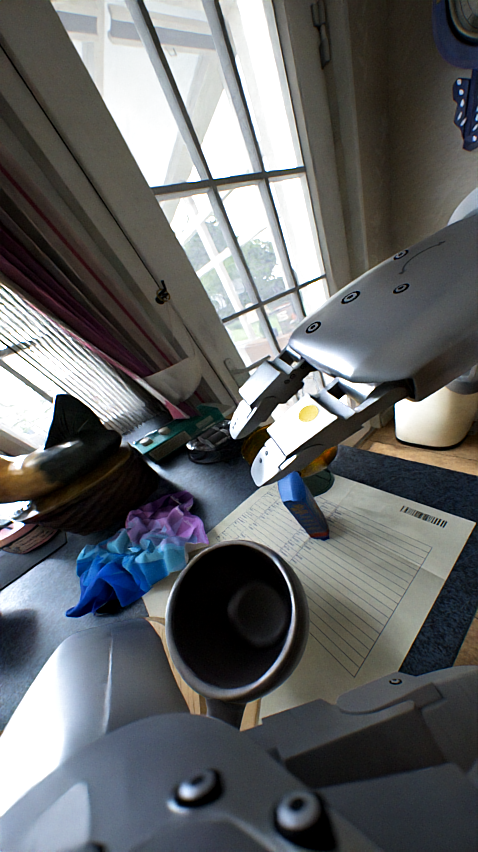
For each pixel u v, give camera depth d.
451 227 0.085
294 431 0.107
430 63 0.612
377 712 0.054
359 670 0.154
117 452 0.390
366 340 0.086
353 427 0.100
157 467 0.503
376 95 0.659
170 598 0.176
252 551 0.202
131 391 0.632
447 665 0.143
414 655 0.151
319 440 0.103
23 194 0.307
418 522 0.219
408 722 0.051
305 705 0.062
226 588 0.214
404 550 0.203
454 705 0.058
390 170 0.791
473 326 0.069
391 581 0.188
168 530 0.312
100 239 0.461
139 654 0.062
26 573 0.361
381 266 0.099
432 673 0.068
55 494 0.331
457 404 0.960
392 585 0.186
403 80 0.653
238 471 0.387
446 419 1.029
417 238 0.876
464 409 0.985
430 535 0.206
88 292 0.340
